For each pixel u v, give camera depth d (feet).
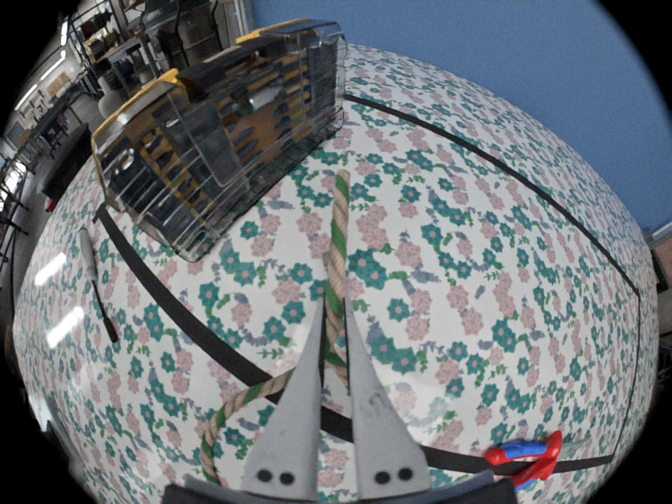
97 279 0.533
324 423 0.434
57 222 0.632
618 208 0.852
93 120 5.921
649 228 0.685
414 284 0.589
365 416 0.195
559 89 0.792
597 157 0.899
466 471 0.347
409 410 0.450
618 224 0.773
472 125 0.932
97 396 0.345
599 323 0.508
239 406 0.414
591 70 0.480
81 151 1.718
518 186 0.774
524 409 0.416
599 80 0.479
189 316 0.524
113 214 0.657
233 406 0.411
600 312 0.529
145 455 0.299
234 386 0.459
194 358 0.478
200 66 0.275
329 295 0.425
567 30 0.401
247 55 0.306
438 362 0.502
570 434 0.321
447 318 0.551
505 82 1.055
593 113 0.697
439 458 0.380
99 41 2.911
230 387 0.457
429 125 0.888
